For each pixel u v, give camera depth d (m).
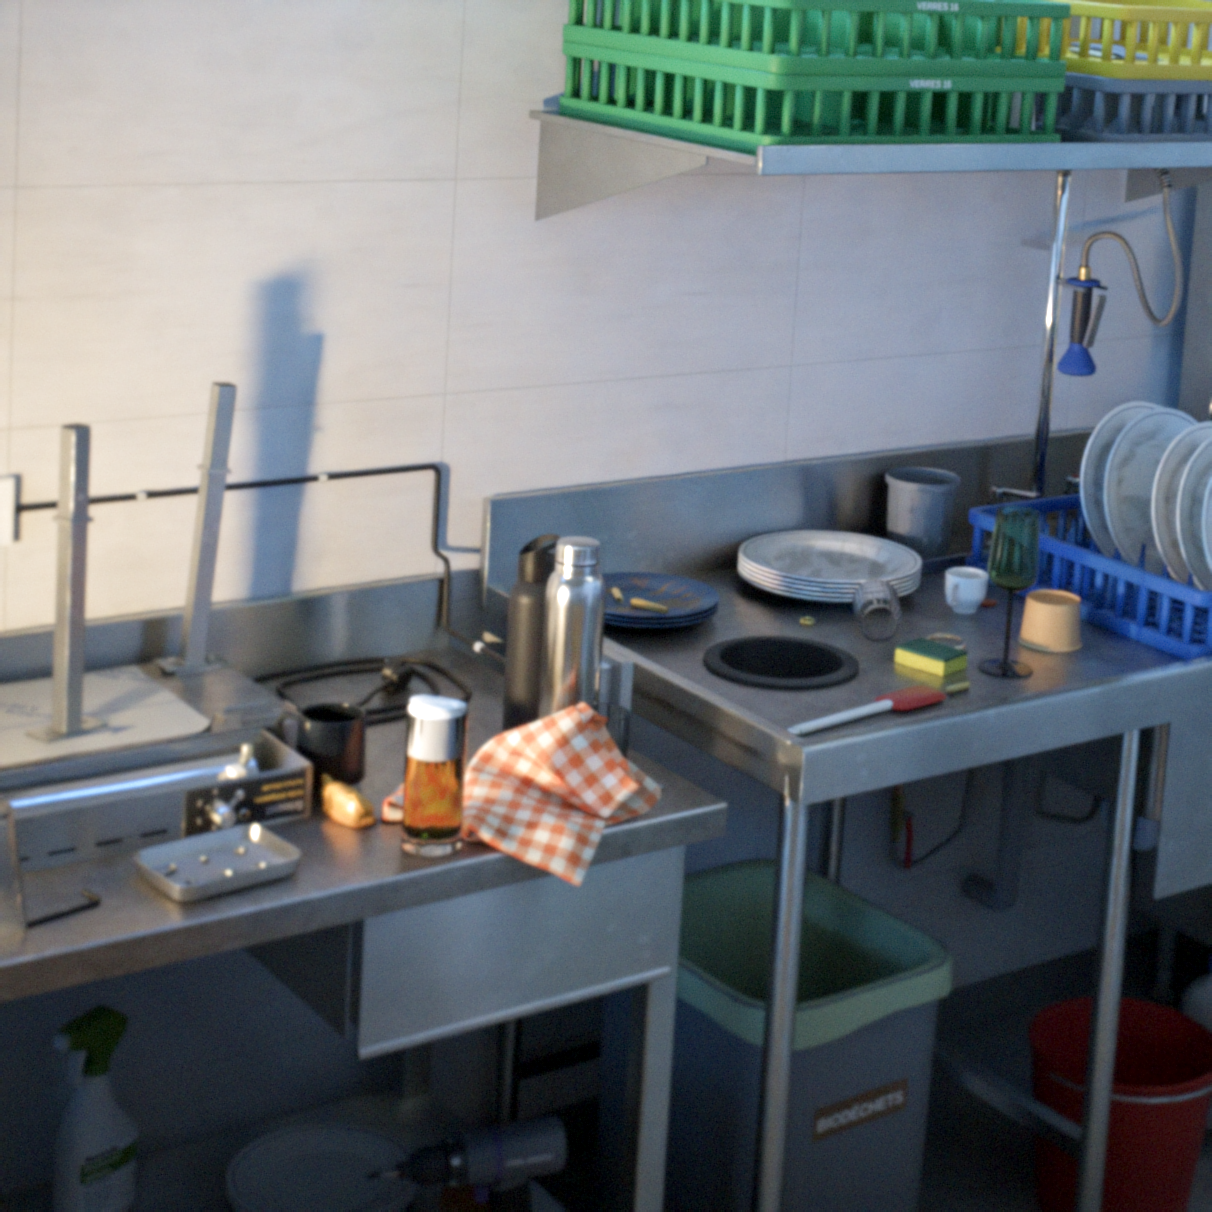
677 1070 3.102
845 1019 3.016
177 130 2.985
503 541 3.334
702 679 3.073
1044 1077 3.480
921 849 3.973
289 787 2.638
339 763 2.713
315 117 3.099
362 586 3.205
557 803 2.734
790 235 3.615
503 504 3.326
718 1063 3.033
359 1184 3.039
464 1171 2.768
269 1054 3.255
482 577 3.331
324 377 3.161
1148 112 3.304
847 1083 3.053
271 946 2.708
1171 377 4.190
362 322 3.184
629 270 3.441
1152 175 3.984
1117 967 3.242
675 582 3.400
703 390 3.554
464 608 3.348
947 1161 3.655
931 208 3.784
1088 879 4.242
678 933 2.823
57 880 2.453
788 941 2.864
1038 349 3.977
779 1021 2.876
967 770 4.014
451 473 3.303
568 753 2.729
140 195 2.967
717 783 3.679
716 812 2.781
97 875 2.471
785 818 2.847
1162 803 3.199
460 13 3.210
